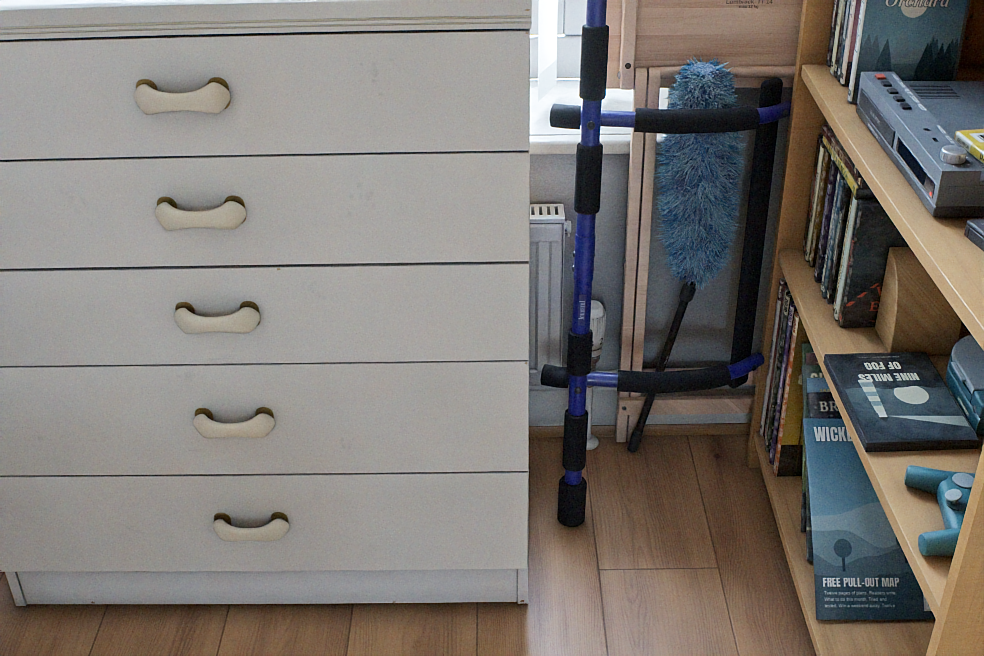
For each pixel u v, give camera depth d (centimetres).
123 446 153.5
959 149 118.1
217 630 168.9
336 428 152.0
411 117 129.3
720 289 195.8
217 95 125.9
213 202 134.7
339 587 169.8
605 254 192.2
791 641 165.6
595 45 153.5
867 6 141.5
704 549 182.4
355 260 138.9
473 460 154.9
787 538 172.6
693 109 161.1
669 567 179.1
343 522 160.6
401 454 154.3
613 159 183.2
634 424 203.8
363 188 133.9
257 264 139.1
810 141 168.0
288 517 160.1
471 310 142.6
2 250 137.9
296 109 128.8
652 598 173.5
